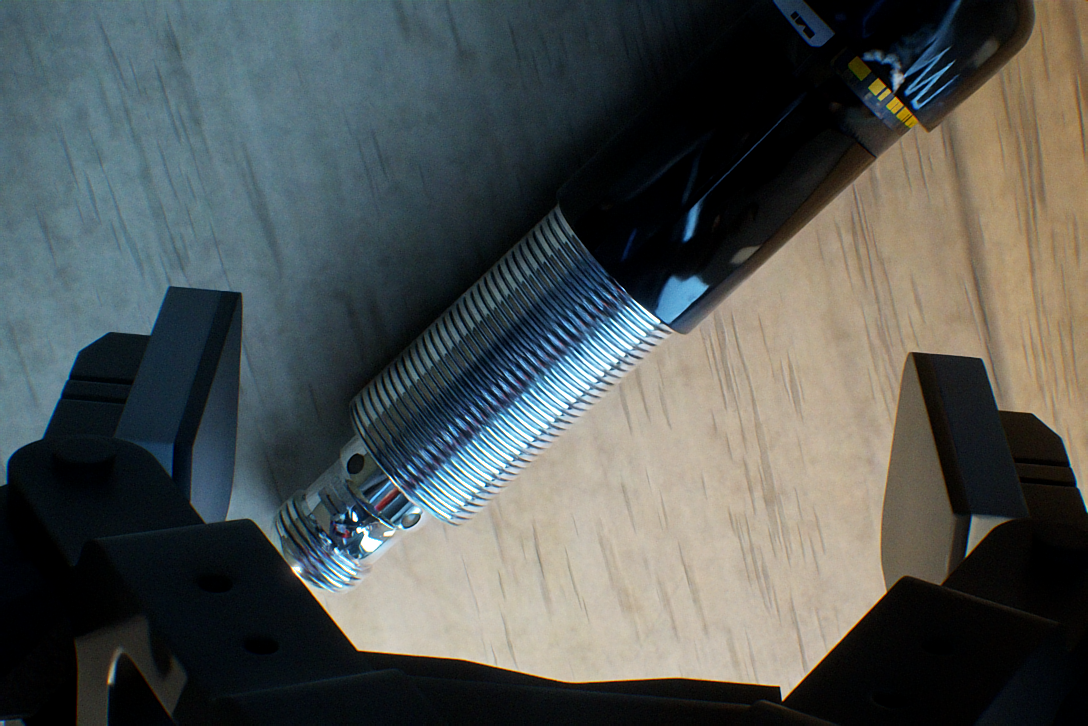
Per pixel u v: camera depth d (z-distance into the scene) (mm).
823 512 320
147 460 229
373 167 299
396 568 315
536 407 291
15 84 291
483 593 317
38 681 227
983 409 256
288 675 190
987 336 315
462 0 294
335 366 306
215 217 299
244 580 201
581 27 297
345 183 299
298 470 309
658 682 208
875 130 284
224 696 183
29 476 224
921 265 311
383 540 300
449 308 298
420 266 303
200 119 295
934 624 205
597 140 301
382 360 306
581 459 313
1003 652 202
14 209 295
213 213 298
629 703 203
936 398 257
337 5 293
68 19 289
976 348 315
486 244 303
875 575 323
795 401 314
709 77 285
